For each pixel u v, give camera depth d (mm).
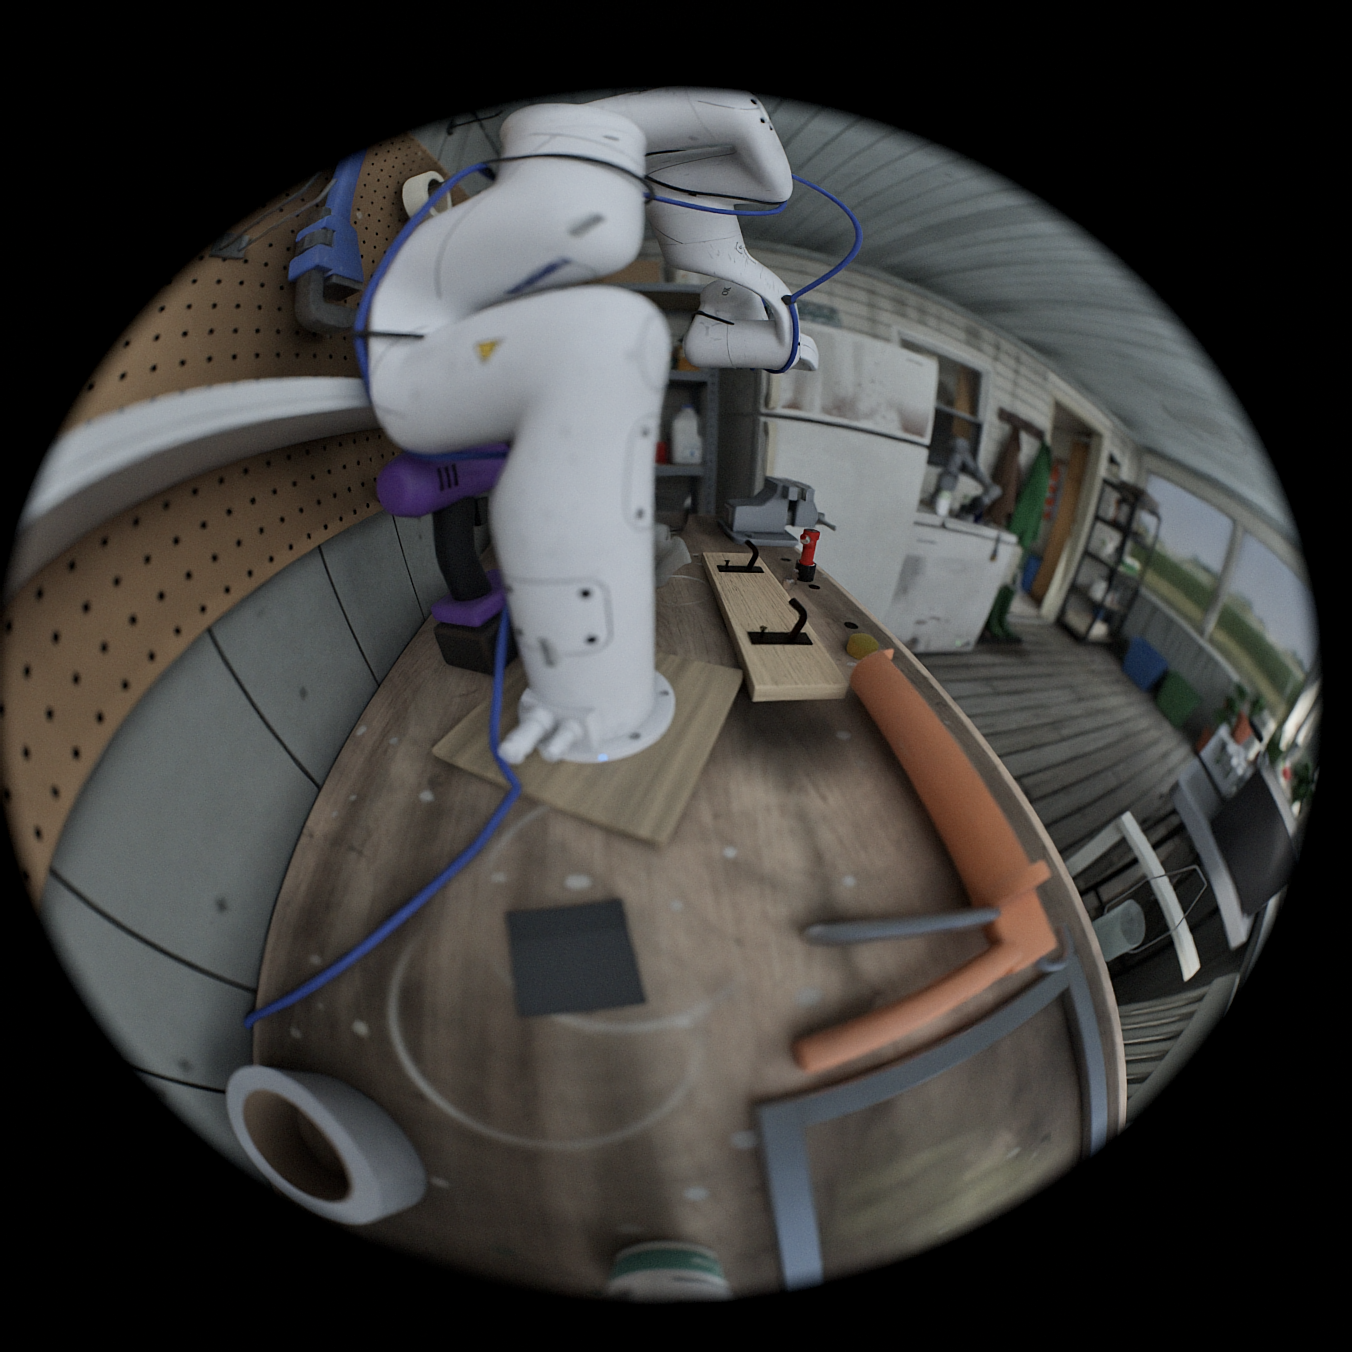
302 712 252
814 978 165
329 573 284
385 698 354
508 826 248
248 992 104
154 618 89
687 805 264
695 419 1271
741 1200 52
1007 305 564
